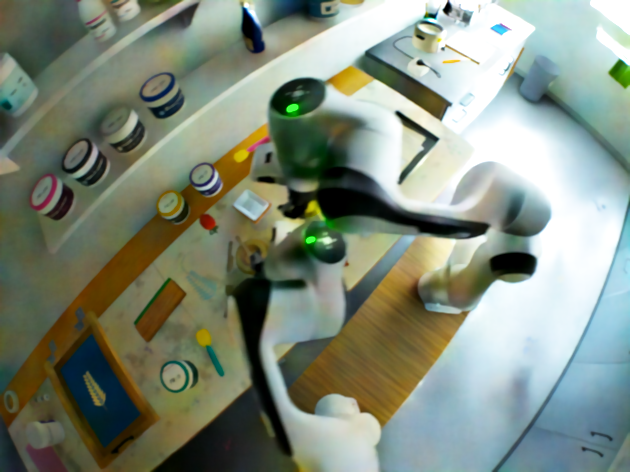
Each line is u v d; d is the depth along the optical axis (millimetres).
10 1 275
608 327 1309
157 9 467
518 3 1950
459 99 1247
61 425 794
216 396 868
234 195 1130
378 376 1040
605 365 1126
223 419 1567
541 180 2069
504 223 405
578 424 1007
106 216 916
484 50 1348
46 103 392
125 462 763
